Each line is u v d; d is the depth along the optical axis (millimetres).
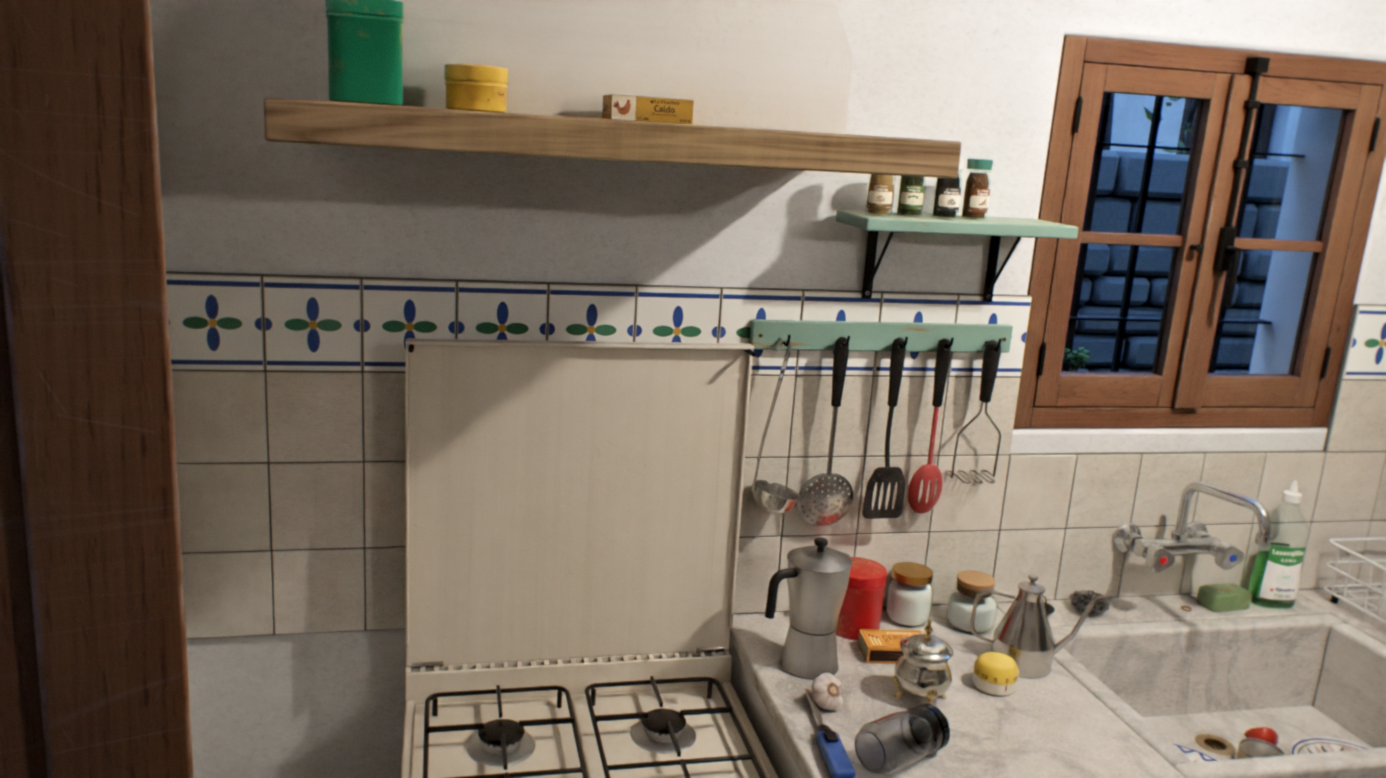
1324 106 2001
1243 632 2075
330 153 1642
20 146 290
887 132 1826
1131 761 1591
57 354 306
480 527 1755
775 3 1360
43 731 334
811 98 1379
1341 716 2088
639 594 1846
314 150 1636
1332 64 1982
